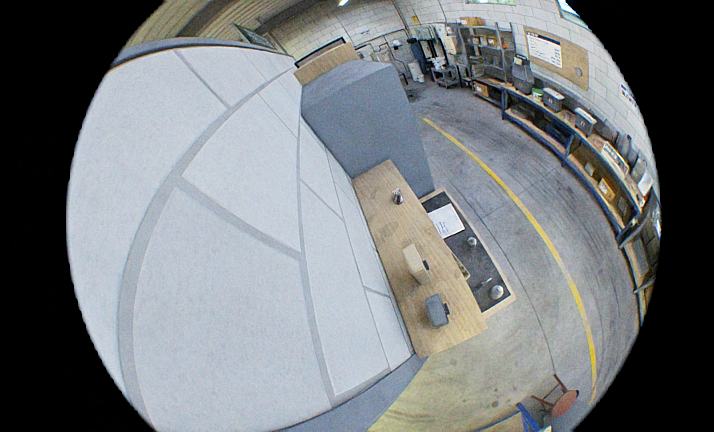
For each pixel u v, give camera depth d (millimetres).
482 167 2142
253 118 290
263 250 190
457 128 2686
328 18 2731
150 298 53
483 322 426
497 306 740
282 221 251
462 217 1078
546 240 1344
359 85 639
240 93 268
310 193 401
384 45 3695
